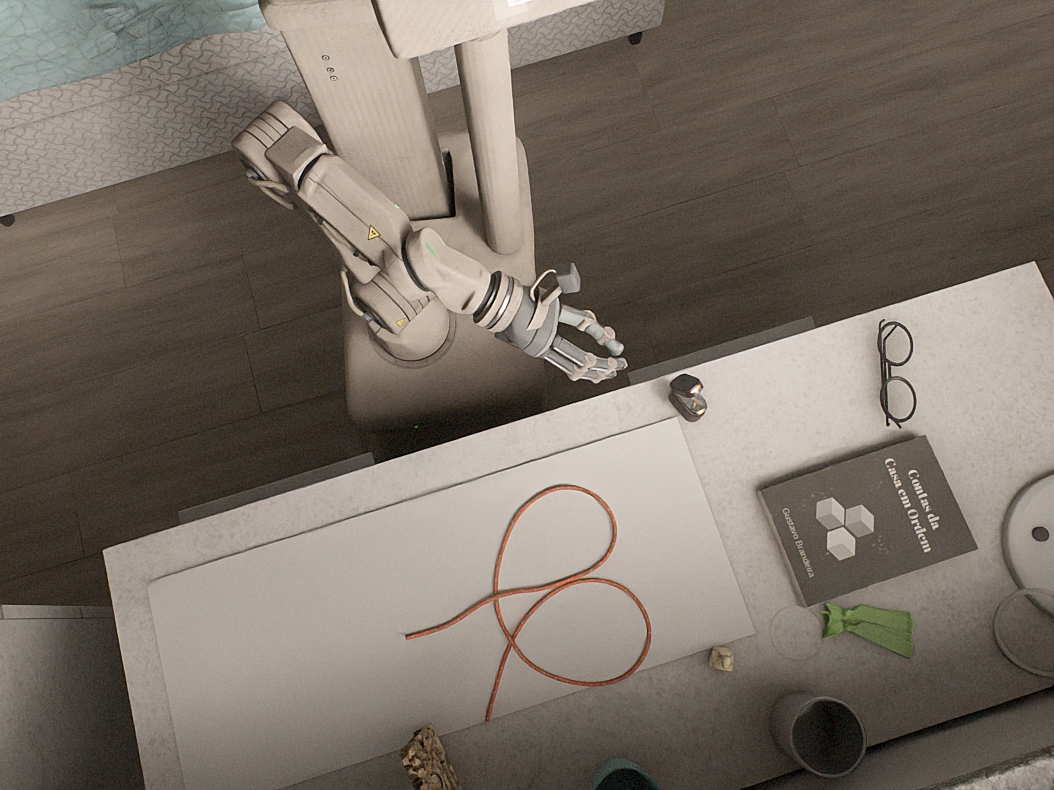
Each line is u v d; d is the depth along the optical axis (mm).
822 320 1829
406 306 1060
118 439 1812
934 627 956
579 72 1993
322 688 957
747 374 1033
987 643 950
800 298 1842
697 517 990
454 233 1267
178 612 982
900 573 954
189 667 966
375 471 1018
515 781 930
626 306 1850
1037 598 946
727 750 931
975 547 958
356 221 856
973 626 955
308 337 1856
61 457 1807
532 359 1222
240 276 1894
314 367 1839
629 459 1008
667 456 1008
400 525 998
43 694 1093
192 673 965
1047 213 1872
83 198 1952
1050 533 957
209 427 1812
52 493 1788
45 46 1466
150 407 1827
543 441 1020
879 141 1926
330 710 951
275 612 978
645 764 930
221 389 1832
